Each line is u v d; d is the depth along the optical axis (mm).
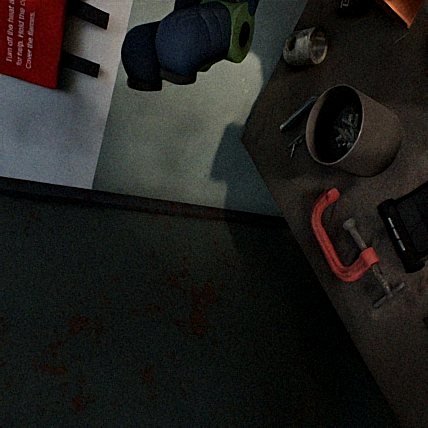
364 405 789
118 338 588
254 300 836
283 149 687
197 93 721
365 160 449
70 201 734
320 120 501
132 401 530
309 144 489
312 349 826
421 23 457
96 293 624
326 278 567
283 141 688
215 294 780
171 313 681
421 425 421
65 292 594
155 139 758
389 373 461
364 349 496
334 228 560
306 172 625
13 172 678
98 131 691
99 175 764
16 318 524
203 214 942
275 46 718
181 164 837
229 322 745
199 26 76
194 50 76
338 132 501
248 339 740
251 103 795
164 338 635
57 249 644
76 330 559
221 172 911
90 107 650
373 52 519
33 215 667
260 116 764
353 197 532
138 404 532
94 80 619
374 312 487
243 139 818
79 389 503
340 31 579
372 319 489
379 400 827
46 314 552
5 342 494
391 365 460
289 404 681
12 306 533
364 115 409
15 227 629
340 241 548
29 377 480
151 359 593
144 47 82
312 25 639
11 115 604
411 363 437
